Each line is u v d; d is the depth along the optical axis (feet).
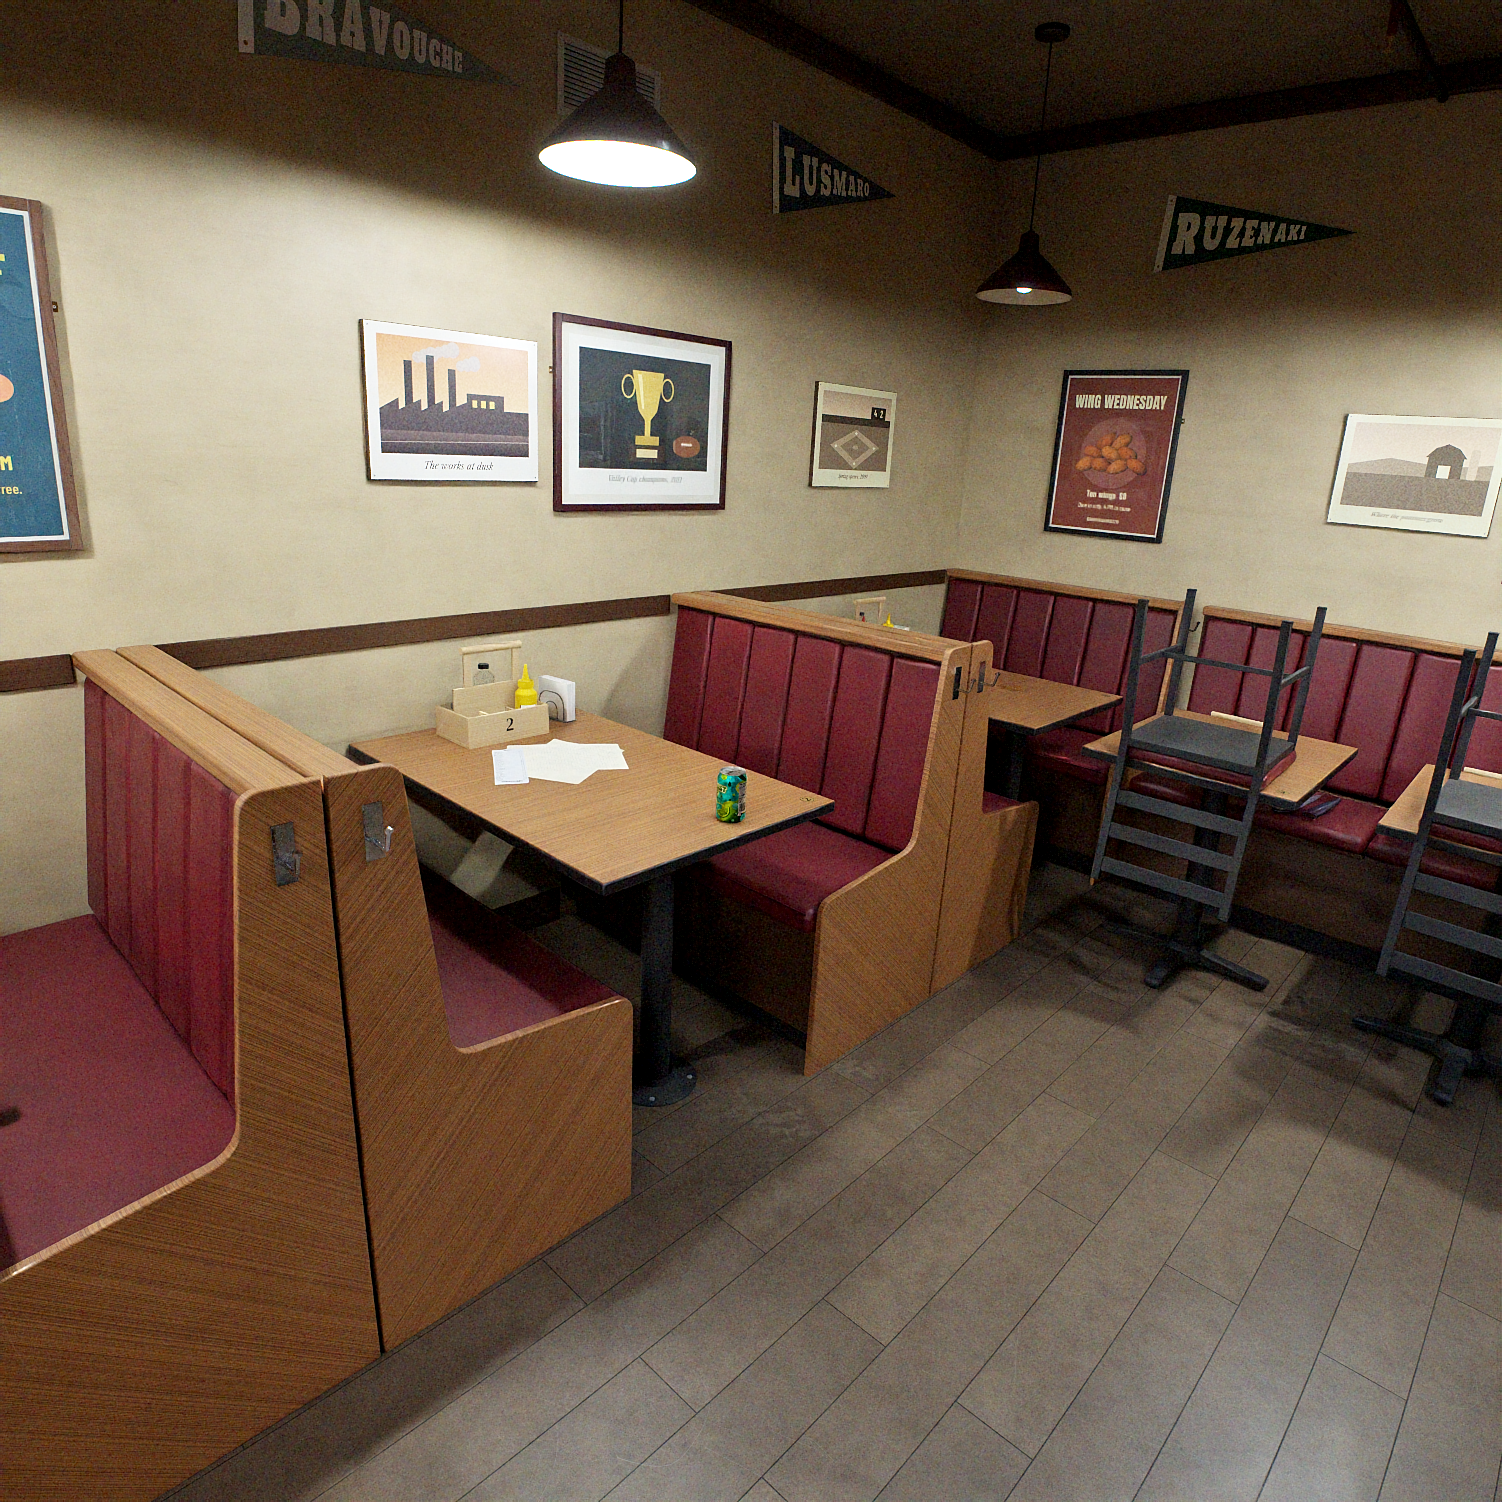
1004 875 9.889
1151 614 12.457
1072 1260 6.221
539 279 8.394
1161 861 11.423
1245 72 10.084
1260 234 10.959
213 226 6.455
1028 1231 6.452
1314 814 10.249
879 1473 4.802
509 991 6.210
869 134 11.011
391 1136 4.971
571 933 10.105
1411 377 10.222
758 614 9.588
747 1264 6.070
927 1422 5.086
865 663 8.796
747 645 9.802
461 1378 5.179
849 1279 5.996
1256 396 11.339
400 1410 4.972
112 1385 4.135
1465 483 10.017
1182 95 10.872
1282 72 9.994
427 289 7.680
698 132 9.246
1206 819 8.468
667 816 6.924
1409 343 10.174
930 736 8.177
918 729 8.450
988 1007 9.157
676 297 9.549
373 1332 5.184
